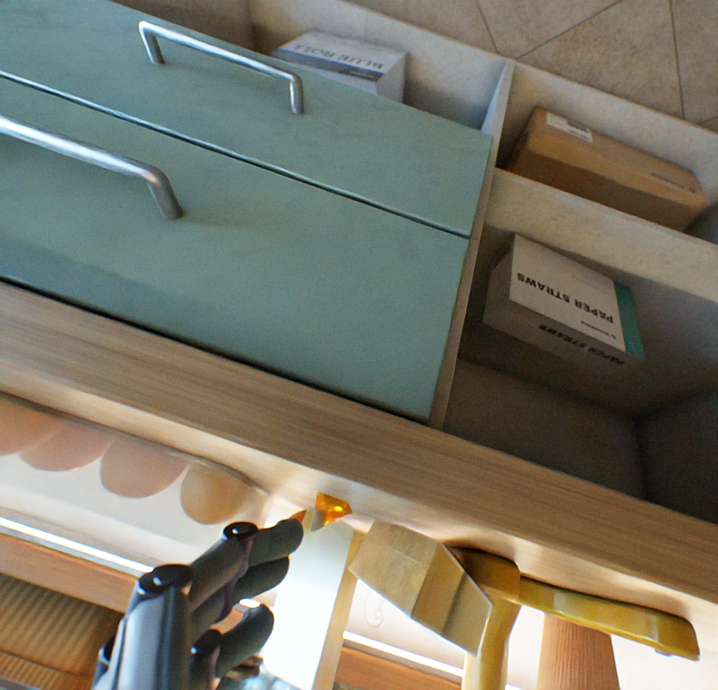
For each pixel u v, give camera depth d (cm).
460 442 17.8
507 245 51.5
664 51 71.6
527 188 44.9
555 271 48.7
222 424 15.9
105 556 45.4
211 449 20.1
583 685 37.6
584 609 30.9
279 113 35.3
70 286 19.4
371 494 17.3
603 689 37.4
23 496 51.4
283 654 28.2
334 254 25.3
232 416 16.2
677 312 54.5
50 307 17.4
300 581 31.5
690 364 63.2
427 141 38.6
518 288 43.8
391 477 16.1
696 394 69.3
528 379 82.3
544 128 68.5
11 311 16.8
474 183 35.4
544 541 15.9
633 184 69.8
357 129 36.8
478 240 32.9
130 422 20.1
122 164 21.1
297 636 28.7
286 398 17.2
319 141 33.8
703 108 77.3
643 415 80.8
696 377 65.7
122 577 44.1
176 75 35.4
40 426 27.2
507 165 81.4
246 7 74.1
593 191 73.0
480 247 54.6
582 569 18.7
